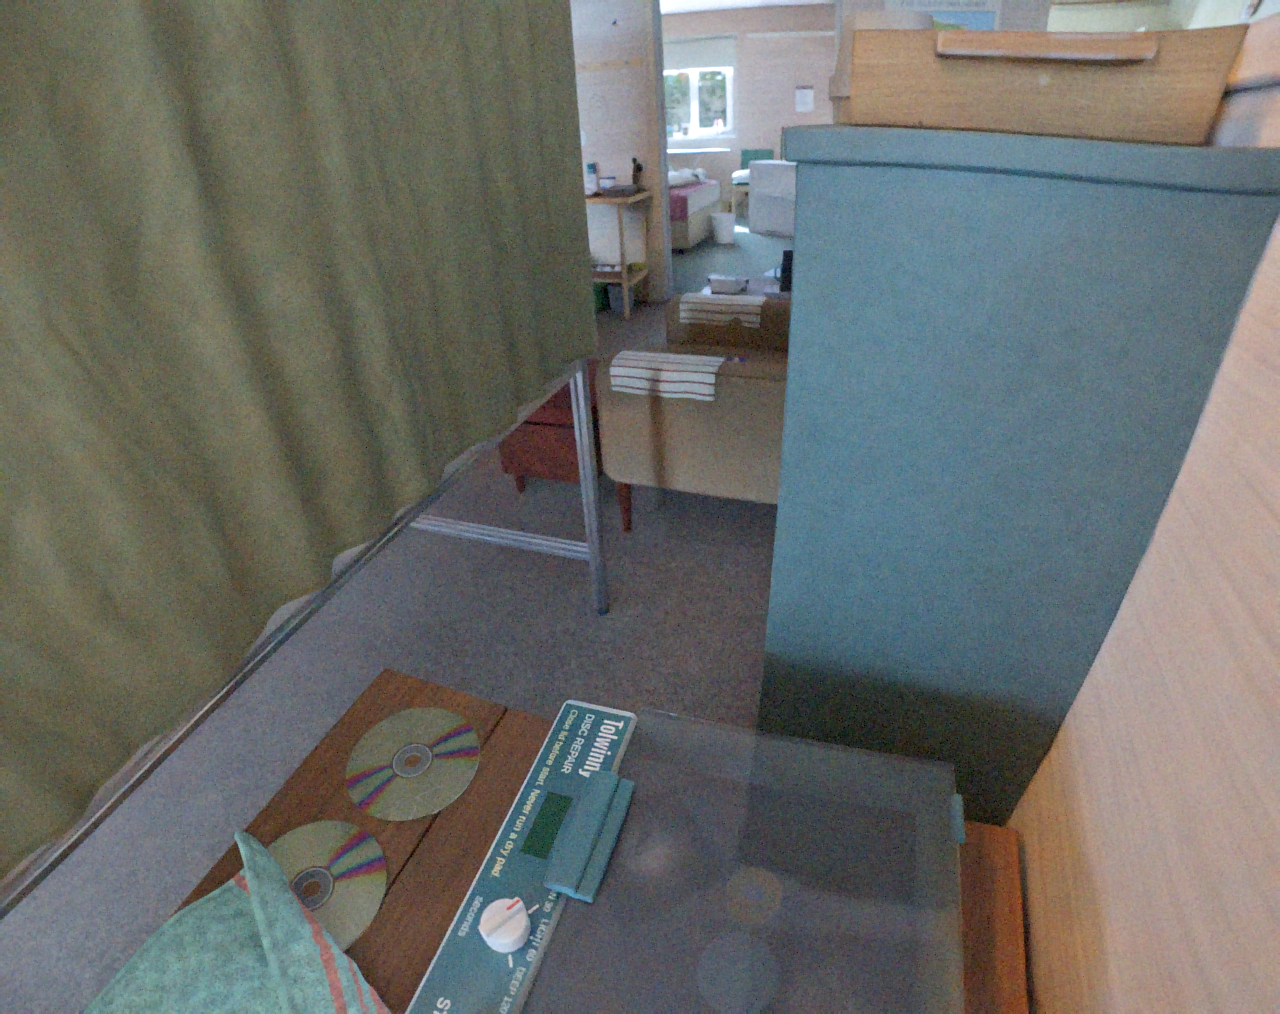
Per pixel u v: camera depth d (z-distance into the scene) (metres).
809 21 6.486
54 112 0.373
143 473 0.481
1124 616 0.358
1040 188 0.271
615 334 3.896
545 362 1.159
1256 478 0.240
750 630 1.667
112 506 0.455
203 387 0.541
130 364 0.462
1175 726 0.275
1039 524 0.357
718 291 2.448
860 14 1.798
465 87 0.778
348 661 1.653
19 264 0.363
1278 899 0.191
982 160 0.270
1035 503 0.352
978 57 0.268
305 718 1.487
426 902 0.418
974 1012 0.327
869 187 0.302
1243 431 0.253
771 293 2.374
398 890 0.426
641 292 4.520
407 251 0.768
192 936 0.367
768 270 5.206
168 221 0.470
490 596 1.855
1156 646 0.310
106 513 0.452
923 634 0.430
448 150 0.780
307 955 0.361
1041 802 0.432
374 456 0.759
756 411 1.645
